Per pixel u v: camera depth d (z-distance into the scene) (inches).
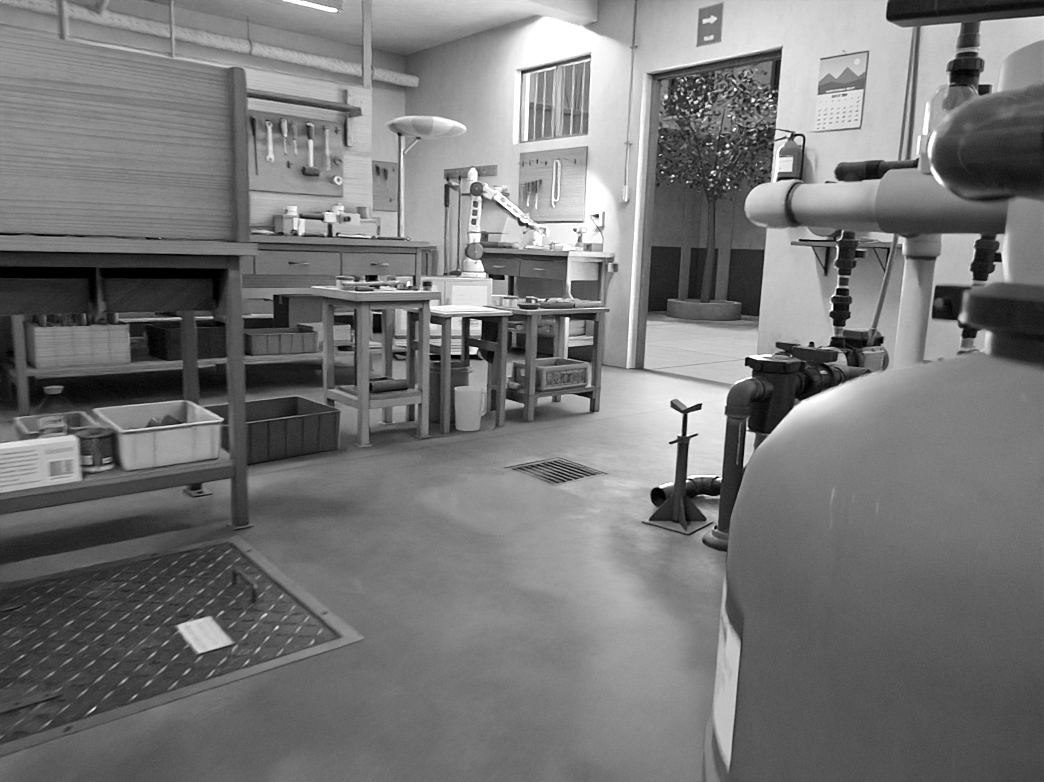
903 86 164.36
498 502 106.37
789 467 20.98
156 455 87.14
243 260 162.64
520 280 265.38
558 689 61.72
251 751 53.00
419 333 137.77
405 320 229.88
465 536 93.52
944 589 15.82
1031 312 19.13
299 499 104.81
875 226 33.86
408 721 56.92
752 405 95.08
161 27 242.53
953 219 23.19
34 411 150.65
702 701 60.74
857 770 17.35
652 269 451.72
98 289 81.46
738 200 450.34
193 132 83.60
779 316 191.30
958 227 23.32
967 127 12.01
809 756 18.57
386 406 134.55
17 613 71.07
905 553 16.64
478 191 234.10
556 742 55.08
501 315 146.74
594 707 59.46
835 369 101.37
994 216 22.30
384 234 313.69
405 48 296.61
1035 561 15.06
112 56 77.75
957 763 15.58
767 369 92.57
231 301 88.88
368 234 202.62
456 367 157.83
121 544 87.57
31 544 86.71
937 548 16.26
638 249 226.91
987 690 15.09
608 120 228.62
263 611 73.05
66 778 49.77
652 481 118.54
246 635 68.53
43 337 147.80
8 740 53.34
